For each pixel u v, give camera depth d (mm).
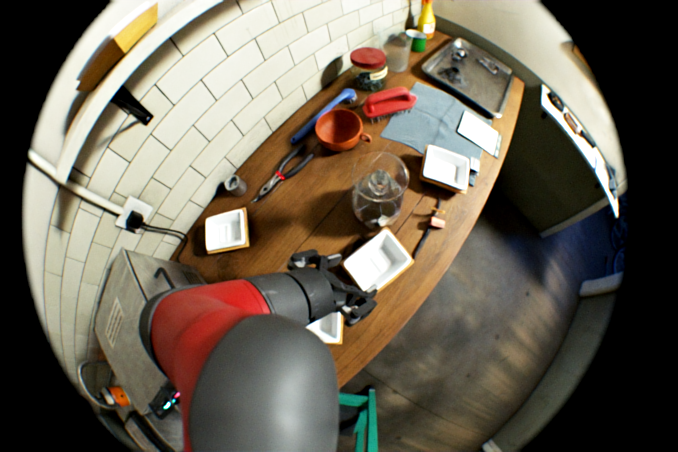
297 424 58
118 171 311
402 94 525
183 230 587
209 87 385
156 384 226
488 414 828
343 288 317
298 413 62
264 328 89
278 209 578
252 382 65
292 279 253
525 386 807
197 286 191
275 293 220
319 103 659
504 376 927
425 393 1051
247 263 551
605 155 286
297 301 233
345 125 604
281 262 538
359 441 751
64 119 125
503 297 1134
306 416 63
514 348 984
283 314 212
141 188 389
